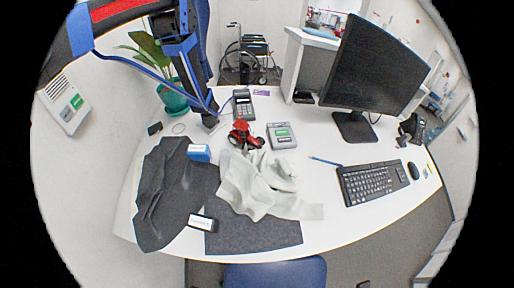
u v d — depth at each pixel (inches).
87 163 8.04
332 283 23.80
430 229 24.03
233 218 12.70
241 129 15.62
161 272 16.10
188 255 10.00
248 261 10.22
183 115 21.75
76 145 6.63
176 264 22.23
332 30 127.39
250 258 10.42
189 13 6.88
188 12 6.73
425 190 12.93
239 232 11.86
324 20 162.79
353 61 11.62
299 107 23.92
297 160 17.30
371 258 26.26
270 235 11.76
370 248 28.64
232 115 21.90
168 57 14.46
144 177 14.30
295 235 11.71
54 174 3.55
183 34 7.93
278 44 79.22
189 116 21.60
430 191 12.53
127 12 3.07
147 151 17.06
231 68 89.98
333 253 30.04
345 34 9.44
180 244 10.58
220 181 15.10
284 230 12.06
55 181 3.54
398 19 42.57
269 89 27.05
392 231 30.39
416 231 26.72
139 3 3.38
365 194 13.46
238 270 16.17
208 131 19.25
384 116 25.23
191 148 14.08
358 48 10.25
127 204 12.03
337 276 25.01
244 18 64.43
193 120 21.04
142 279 10.78
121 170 13.71
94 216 7.55
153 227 10.68
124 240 11.05
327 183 15.36
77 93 5.72
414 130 18.32
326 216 12.90
